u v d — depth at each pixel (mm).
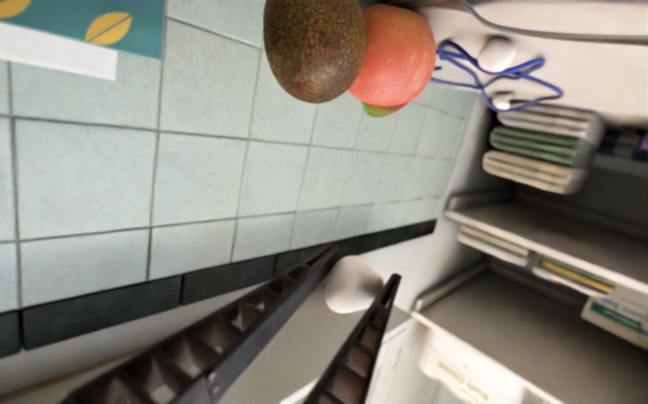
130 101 320
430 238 1020
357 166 617
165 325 441
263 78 415
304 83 215
